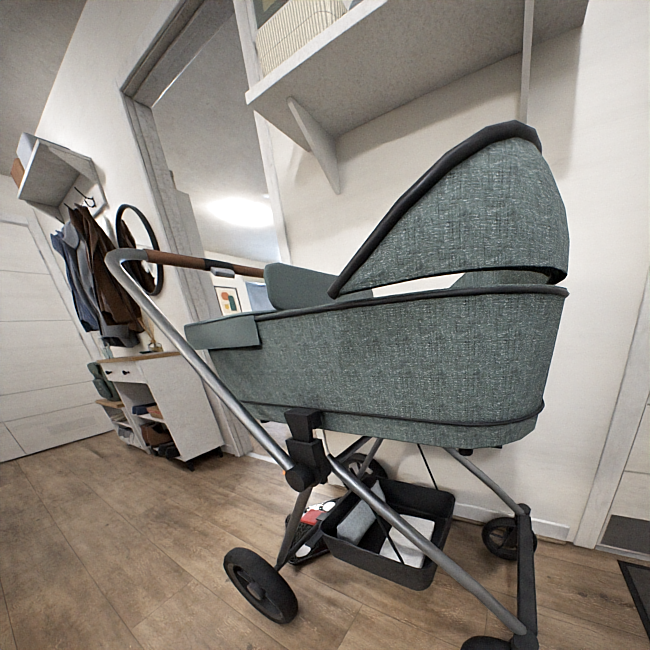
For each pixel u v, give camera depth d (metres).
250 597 0.683
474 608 0.677
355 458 1.063
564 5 0.386
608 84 0.435
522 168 0.217
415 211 0.224
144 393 1.687
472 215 0.215
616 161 0.474
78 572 0.824
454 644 0.596
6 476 1.560
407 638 0.617
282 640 0.622
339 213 0.766
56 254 1.883
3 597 0.729
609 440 0.674
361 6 0.390
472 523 0.987
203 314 1.372
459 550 0.873
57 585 0.774
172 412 1.370
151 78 0.893
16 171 1.272
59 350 2.013
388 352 0.314
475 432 0.322
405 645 0.601
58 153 1.097
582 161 0.496
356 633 0.634
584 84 0.448
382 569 0.591
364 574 0.805
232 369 0.476
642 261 0.518
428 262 0.237
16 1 0.805
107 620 0.667
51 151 1.078
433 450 0.966
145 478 1.457
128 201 1.198
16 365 1.805
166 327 0.411
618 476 0.698
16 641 0.607
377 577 0.792
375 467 1.040
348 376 0.359
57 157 1.138
